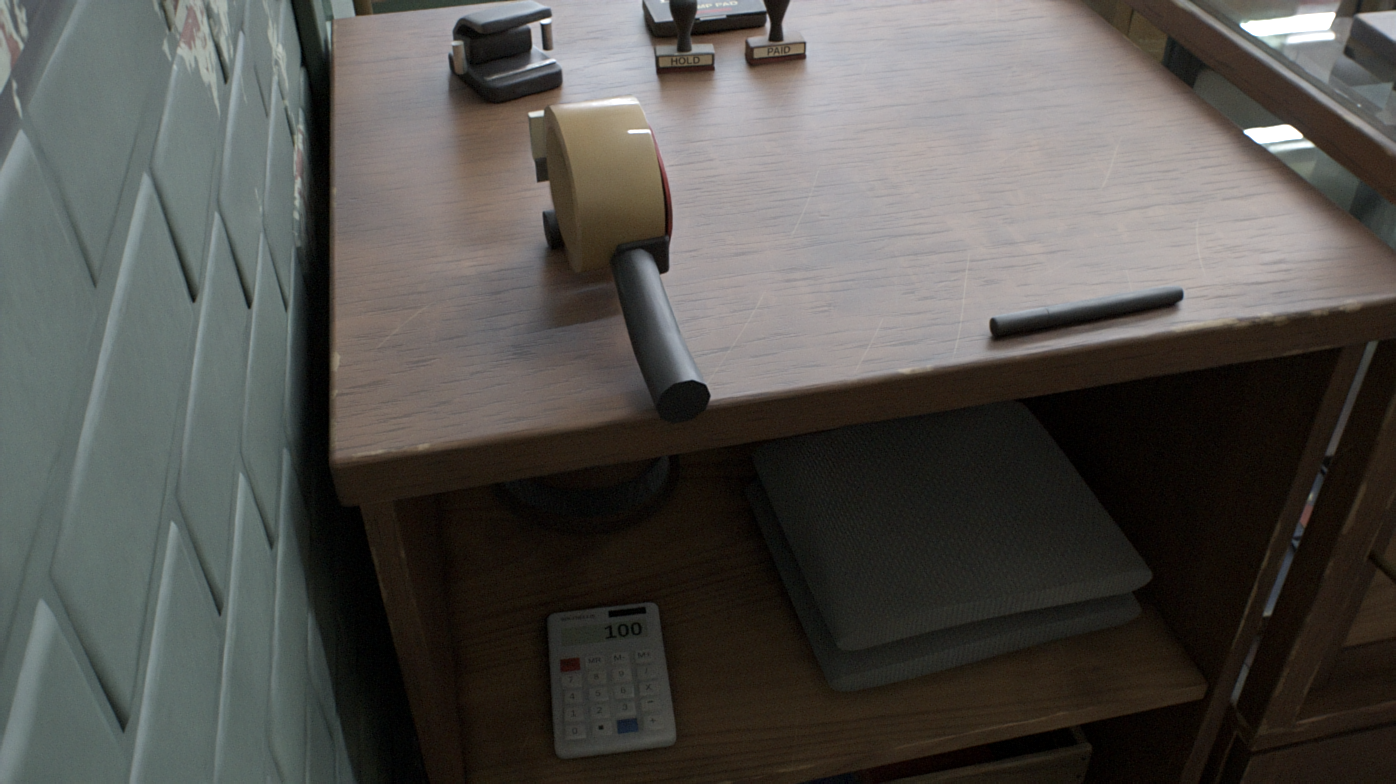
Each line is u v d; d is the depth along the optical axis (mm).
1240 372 962
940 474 1158
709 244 842
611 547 1215
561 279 812
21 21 362
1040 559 1075
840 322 769
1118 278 801
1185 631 1099
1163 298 768
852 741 1035
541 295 797
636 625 1112
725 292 797
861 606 1035
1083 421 1227
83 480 353
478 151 953
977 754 1393
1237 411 973
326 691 715
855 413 737
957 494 1135
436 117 1000
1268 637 1047
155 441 434
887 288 797
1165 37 3081
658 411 686
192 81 600
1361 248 824
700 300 790
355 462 678
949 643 1066
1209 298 782
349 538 928
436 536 1139
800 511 1127
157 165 500
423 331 769
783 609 1149
